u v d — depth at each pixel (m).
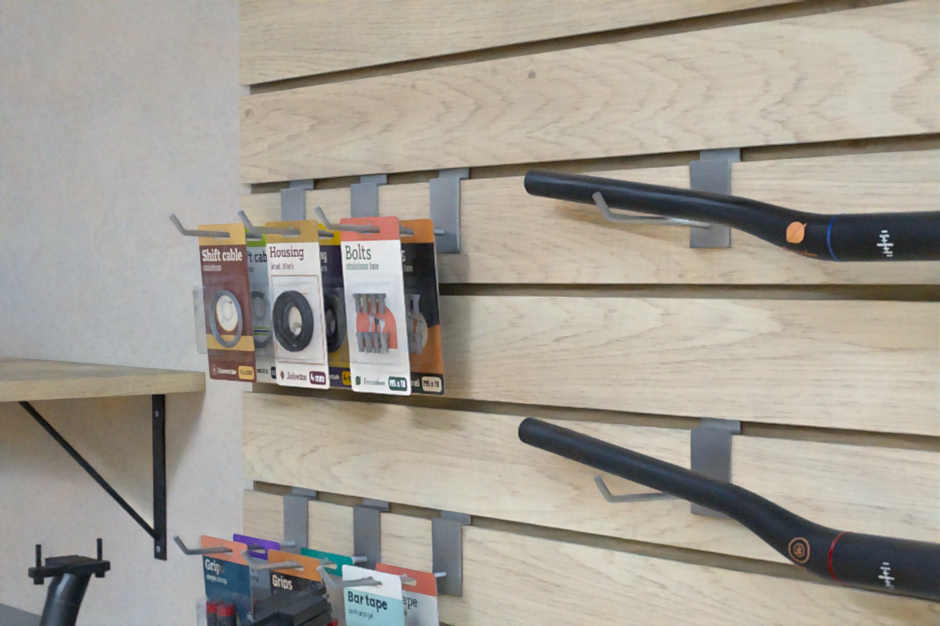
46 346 2.288
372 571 1.587
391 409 1.702
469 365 1.612
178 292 2.034
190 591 2.027
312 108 1.792
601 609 1.487
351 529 1.755
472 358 1.609
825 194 1.299
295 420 1.826
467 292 1.633
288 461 1.837
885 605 1.265
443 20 1.631
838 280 1.292
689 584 1.410
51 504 2.286
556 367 1.524
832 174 1.294
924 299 1.251
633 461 1.372
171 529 2.057
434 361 1.589
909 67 1.240
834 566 1.207
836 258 1.207
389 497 1.707
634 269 1.450
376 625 1.590
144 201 2.089
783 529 1.243
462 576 1.626
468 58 1.626
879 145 1.278
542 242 1.534
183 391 1.975
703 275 1.392
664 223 1.351
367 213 1.721
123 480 2.141
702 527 1.398
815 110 1.305
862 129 1.272
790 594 1.331
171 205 2.042
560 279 1.518
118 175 2.136
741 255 1.362
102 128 2.164
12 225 2.357
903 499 1.251
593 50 1.482
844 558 1.200
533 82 1.539
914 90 1.237
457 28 1.616
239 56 1.894
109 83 2.149
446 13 1.628
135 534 2.121
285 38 1.827
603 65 1.473
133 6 2.101
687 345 1.407
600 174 1.478
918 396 1.240
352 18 1.738
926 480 1.236
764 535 1.255
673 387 1.419
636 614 1.456
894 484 1.257
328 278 1.700
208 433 1.990
